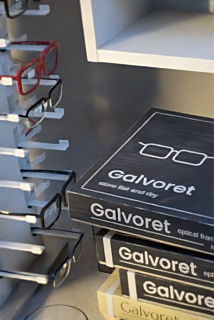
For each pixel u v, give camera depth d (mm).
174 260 1078
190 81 1437
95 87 1539
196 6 1359
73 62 1537
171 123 1257
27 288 1455
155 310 1133
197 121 1259
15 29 1566
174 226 1048
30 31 1551
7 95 1379
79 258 1556
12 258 1442
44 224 1324
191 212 1046
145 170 1141
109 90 1527
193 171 1133
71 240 1612
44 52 1263
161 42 1250
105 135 1580
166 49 1223
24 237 1479
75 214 1116
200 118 1267
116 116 1547
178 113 1285
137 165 1153
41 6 1298
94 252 1568
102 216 1095
